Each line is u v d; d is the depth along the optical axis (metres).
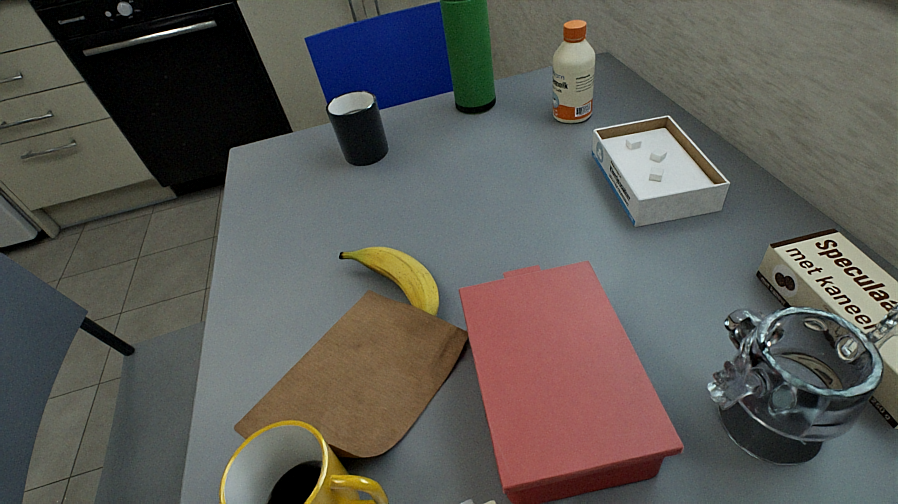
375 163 0.813
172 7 1.651
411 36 1.191
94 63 1.701
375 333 0.558
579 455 0.368
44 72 1.689
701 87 0.822
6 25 1.576
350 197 0.754
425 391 0.496
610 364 0.418
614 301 0.547
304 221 0.727
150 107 1.845
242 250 0.698
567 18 1.235
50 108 1.768
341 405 0.498
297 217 0.736
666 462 0.419
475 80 0.837
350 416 0.488
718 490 0.398
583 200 0.676
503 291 0.492
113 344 0.929
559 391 0.407
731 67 0.744
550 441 0.378
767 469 0.404
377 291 0.606
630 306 0.539
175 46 1.734
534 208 0.678
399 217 0.704
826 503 0.382
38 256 2.019
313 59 1.136
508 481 0.361
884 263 0.535
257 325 0.593
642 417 0.382
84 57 1.682
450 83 1.275
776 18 0.642
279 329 0.583
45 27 1.607
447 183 0.747
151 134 1.911
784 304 0.510
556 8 1.281
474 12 0.761
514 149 0.788
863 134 0.573
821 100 0.613
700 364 0.479
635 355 0.421
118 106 1.813
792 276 0.488
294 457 0.422
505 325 0.462
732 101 0.762
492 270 0.605
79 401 1.466
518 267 0.603
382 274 0.605
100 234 2.072
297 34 1.825
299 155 0.865
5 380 0.706
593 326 0.448
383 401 0.495
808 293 0.472
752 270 0.552
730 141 0.792
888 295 0.448
